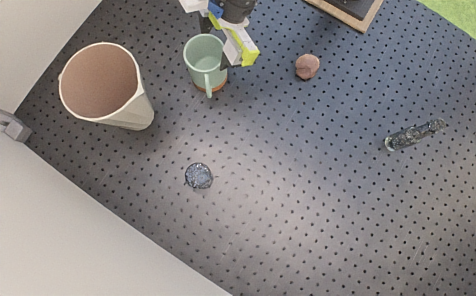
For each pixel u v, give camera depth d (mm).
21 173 451
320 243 577
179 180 602
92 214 502
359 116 627
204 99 636
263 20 674
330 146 615
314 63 610
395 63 652
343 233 580
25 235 294
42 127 626
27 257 261
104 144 618
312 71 619
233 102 635
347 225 583
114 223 534
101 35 669
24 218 327
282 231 582
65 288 258
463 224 580
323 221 585
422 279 560
